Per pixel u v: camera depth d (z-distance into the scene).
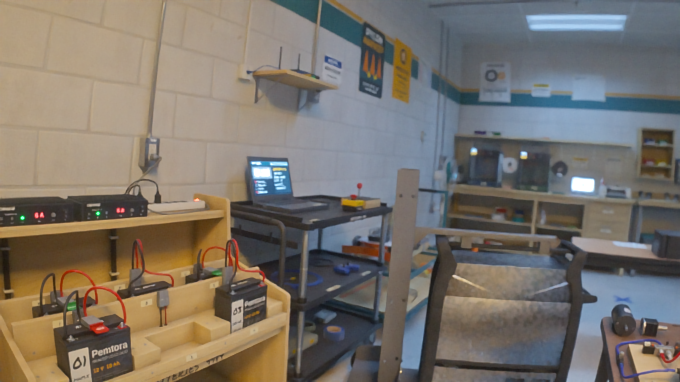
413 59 4.074
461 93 5.768
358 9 3.037
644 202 3.990
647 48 4.446
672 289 3.476
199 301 1.274
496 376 1.528
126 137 1.507
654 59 4.401
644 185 4.456
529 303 1.509
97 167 1.402
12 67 1.090
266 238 1.750
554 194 4.490
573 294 1.473
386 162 3.651
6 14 1.044
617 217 4.121
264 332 1.354
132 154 1.537
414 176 1.682
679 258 1.818
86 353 0.807
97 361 0.831
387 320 1.655
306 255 1.680
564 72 5.028
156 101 1.618
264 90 2.205
